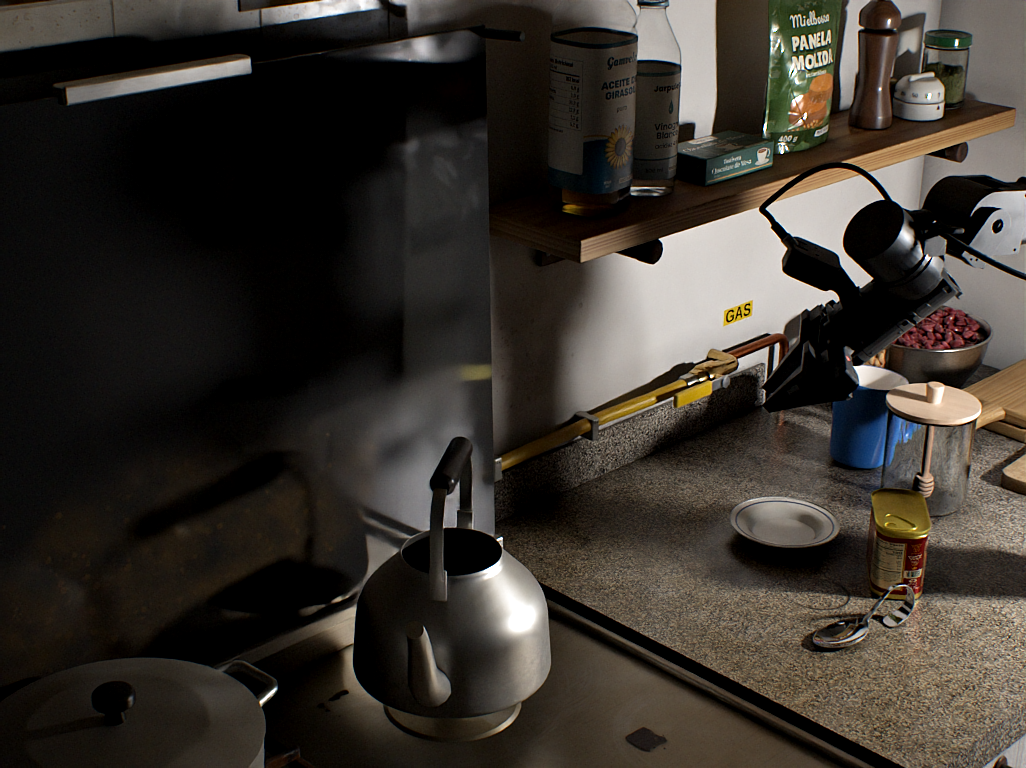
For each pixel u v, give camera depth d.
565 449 1.977
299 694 1.621
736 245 2.117
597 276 1.939
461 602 1.501
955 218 1.496
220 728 1.323
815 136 2.015
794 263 1.509
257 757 1.312
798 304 2.256
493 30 1.592
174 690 1.365
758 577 1.815
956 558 1.861
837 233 2.275
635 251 1.766
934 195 1.522
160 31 1.424
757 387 2.230
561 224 1.719
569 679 1.651
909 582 1.763
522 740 1.555
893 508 1.795
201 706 1.346
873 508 1.788
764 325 2.213
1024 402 2.167
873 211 1.483
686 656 1.665
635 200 1.802
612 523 1.927
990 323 2.372
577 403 1.980
